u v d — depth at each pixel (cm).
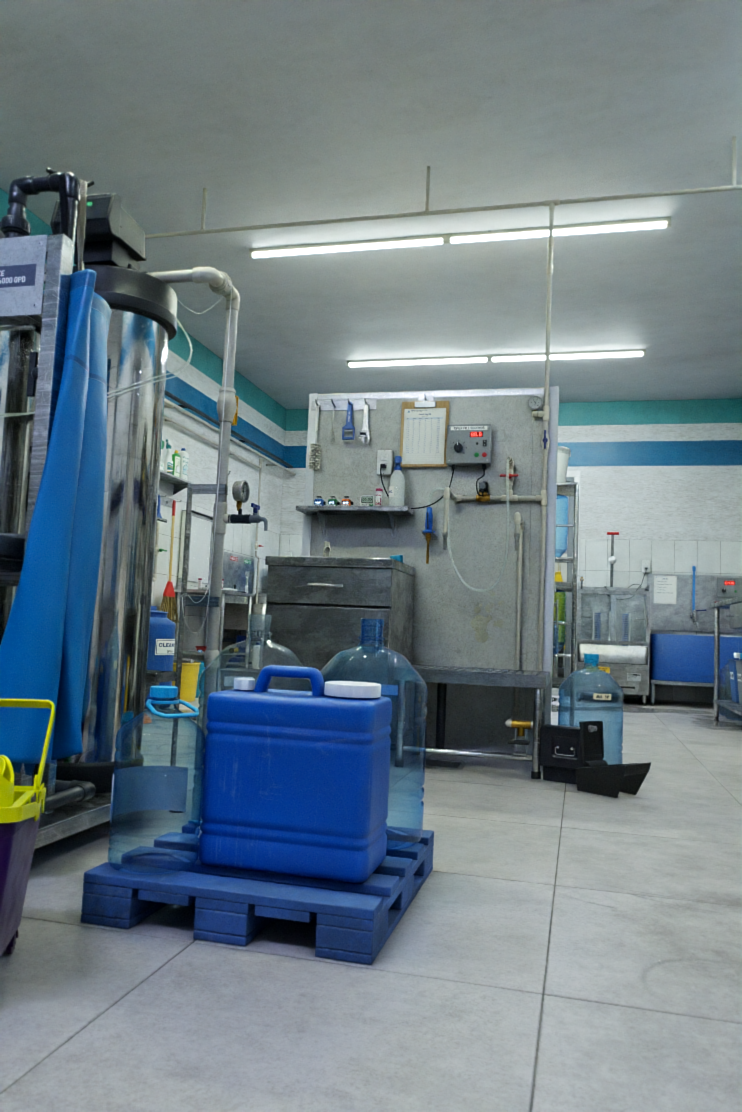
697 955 150.6
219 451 247.6
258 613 699.1
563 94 355.3
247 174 429.4
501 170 415.6
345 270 539.7
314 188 440.3
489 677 335.0
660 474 793.1
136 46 336.9
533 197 439.8
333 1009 123.2
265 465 838.4
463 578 389.1
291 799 157.9
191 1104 97.4
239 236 498.7
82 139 404.3
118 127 393.0
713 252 492.7
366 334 655.7
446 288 561.0
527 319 610.1
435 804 272.0
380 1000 126.8
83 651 188.5
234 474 764.7
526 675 331.5
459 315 607.9
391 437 404.2
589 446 811.9
